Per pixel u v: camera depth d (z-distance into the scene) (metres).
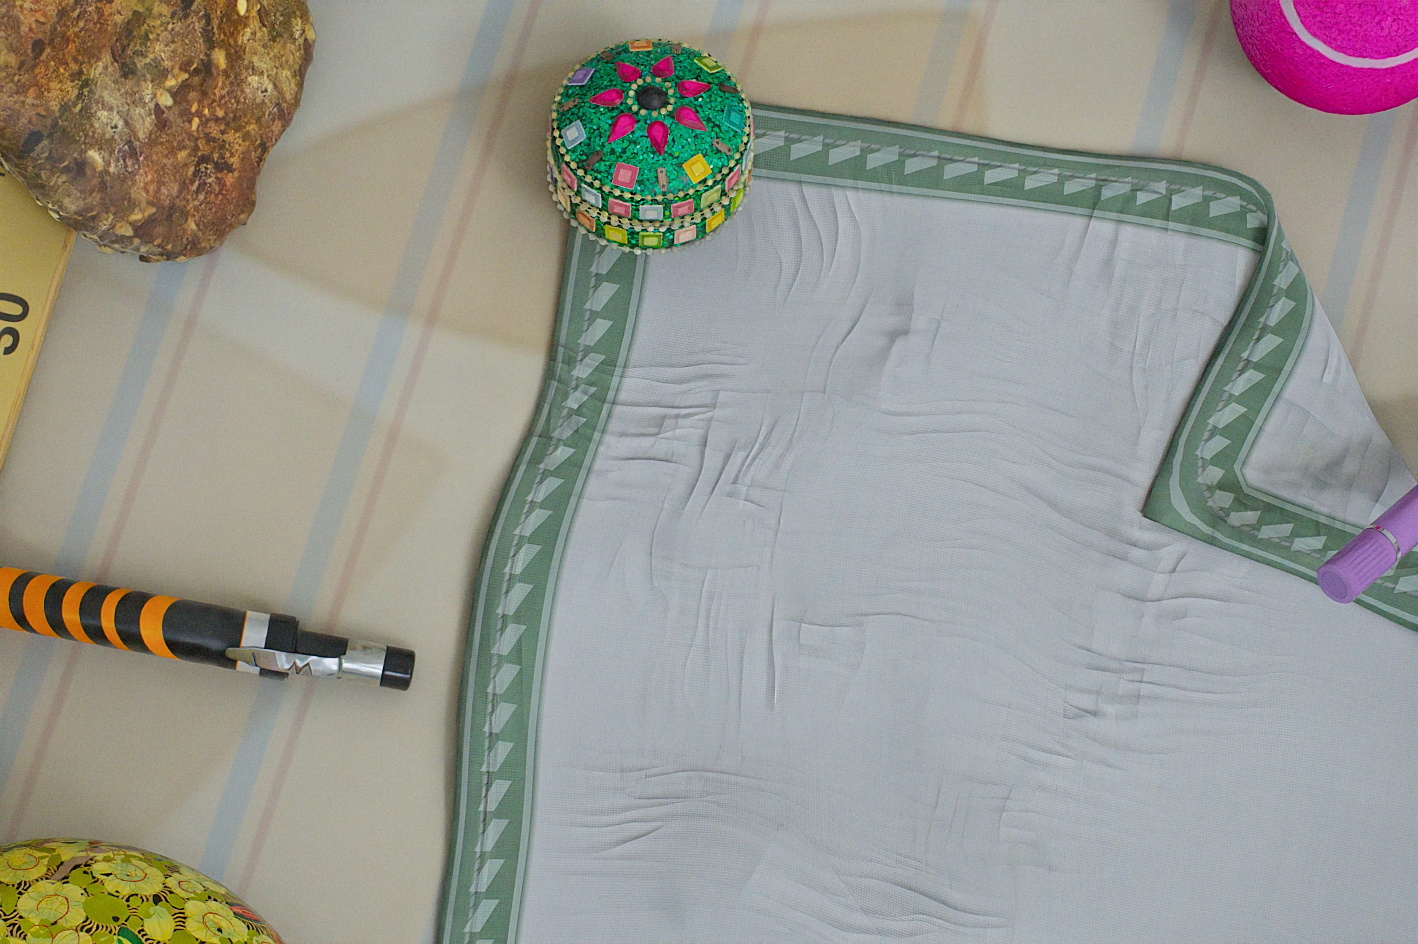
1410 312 1.071
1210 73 1.086
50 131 0.998
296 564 1.034
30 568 1.029
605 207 1.025
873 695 1.031
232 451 1.041
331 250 1.058
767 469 1.046
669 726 1.026
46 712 1.019
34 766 1.015
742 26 1.082
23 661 1.023
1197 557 1.047
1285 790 1.031
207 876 0.949
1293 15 1.034
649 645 1.031
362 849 1.014
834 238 1.065
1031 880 1.015
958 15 1.087
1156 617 1.042
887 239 1.066
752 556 1.040
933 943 1.006
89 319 1.049
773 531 1.042
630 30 1.080
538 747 1.019
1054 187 1.072
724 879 1.002
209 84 1.036
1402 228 1.077
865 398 1.053
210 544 1.034
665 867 1.005
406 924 1.010
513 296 1.057
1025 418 1.055
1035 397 1.056
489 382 1.050
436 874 1.014
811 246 1.064
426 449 1.044
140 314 1.050
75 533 1.033
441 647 1.030
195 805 1.015
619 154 1.018
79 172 1.007
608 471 1.043
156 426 1.042
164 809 1.014
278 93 1.054
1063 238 1.067
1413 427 1.062
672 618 1.034
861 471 1.048
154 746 1.019
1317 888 1.025
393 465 1.043
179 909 0.925
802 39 1.082
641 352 1.053
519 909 1.008
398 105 1.070
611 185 1.018
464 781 1.015
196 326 1.050
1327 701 1.039
